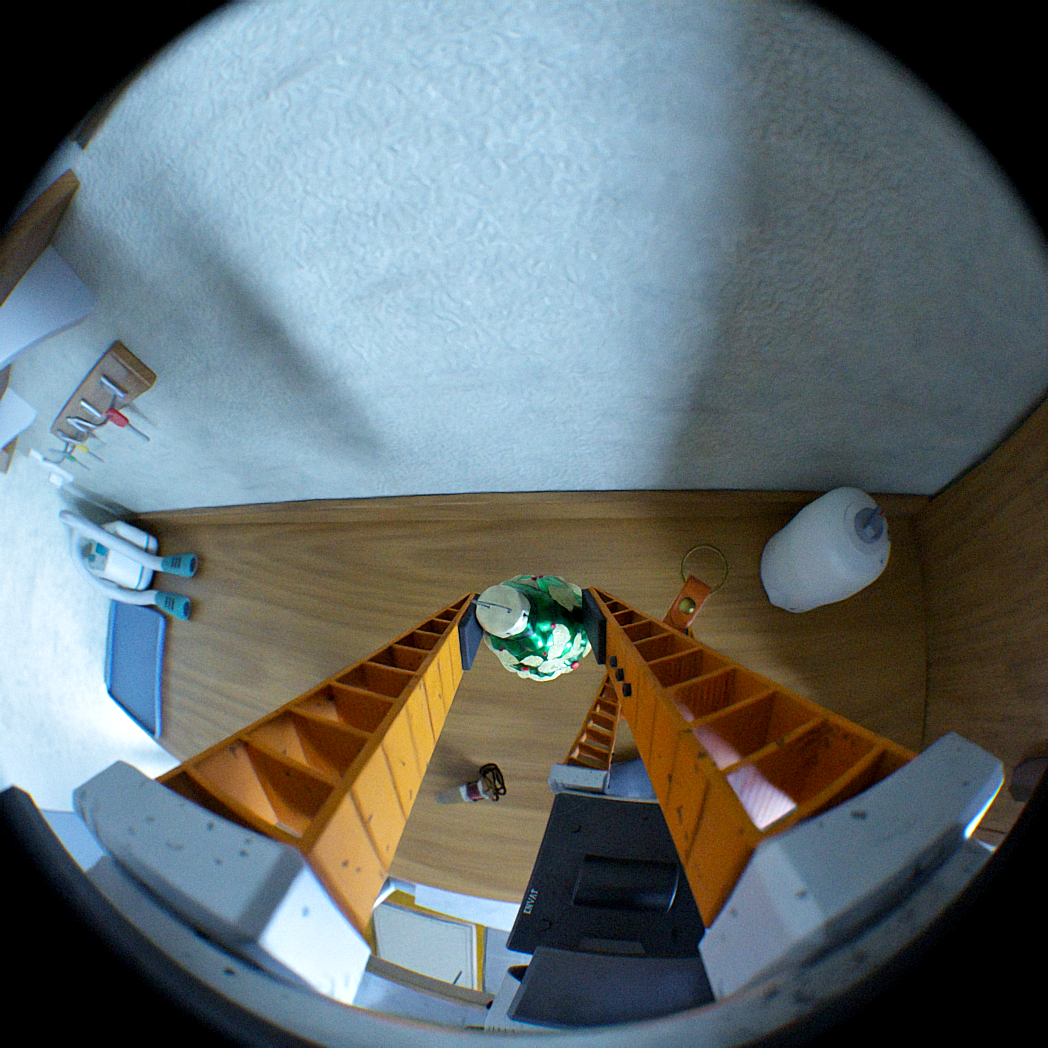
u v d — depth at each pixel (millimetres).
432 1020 157
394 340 175
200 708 358
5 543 179
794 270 109
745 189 83
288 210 96
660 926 84
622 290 141
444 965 735
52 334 65
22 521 229
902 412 166
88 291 80
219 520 438
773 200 83
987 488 156
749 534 326
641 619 85
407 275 137
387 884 753
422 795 292
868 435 200
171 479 337
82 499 394
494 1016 51
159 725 350
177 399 200
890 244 73
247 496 380
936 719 188
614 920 91
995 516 145
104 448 252
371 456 291
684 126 66
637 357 179
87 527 309
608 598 106
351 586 379
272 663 364
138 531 429
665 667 59
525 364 192
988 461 151
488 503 340
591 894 99
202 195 72
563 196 102
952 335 92
